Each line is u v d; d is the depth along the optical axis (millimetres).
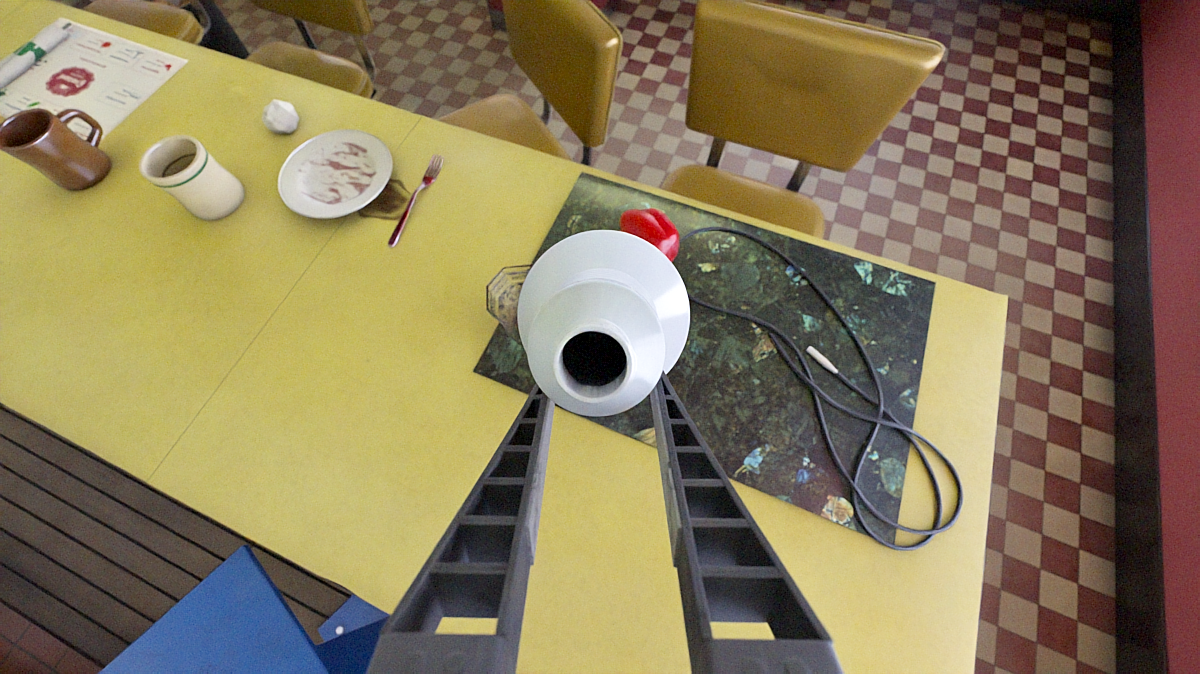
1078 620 1289
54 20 960
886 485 556
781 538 540
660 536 544
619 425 593
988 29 2235
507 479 137
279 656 602
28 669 1317
